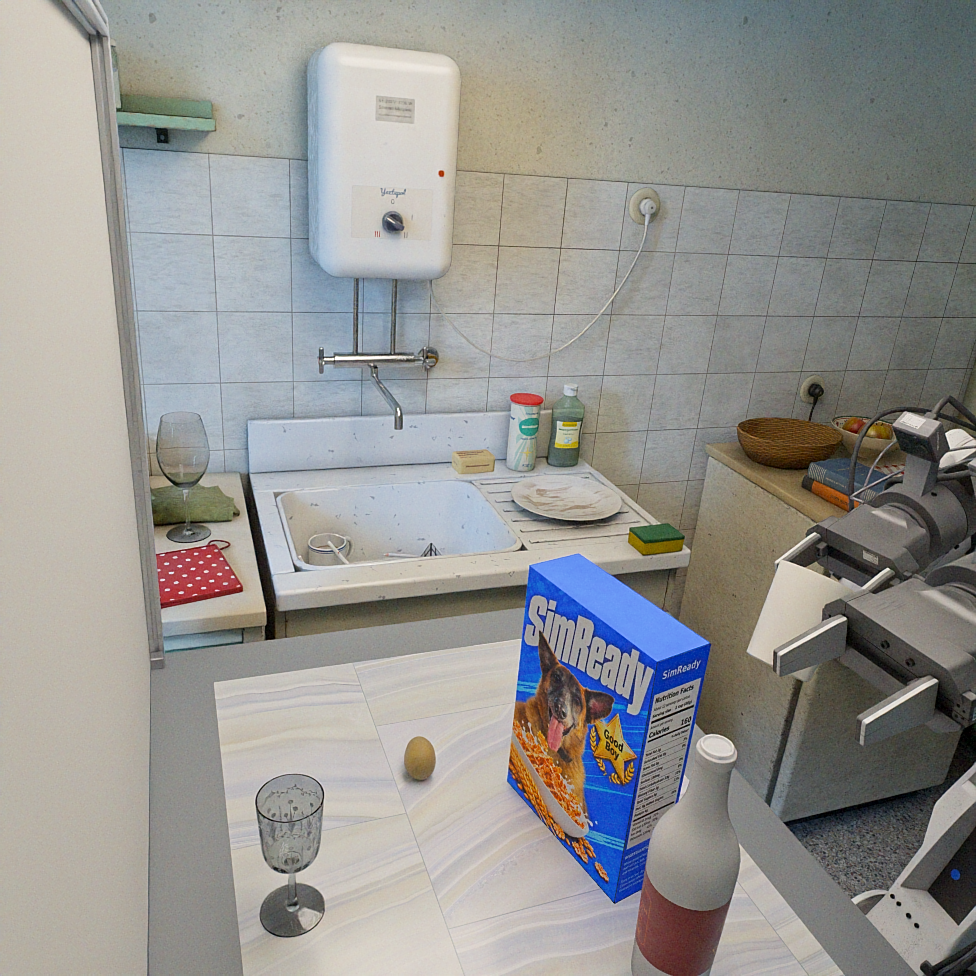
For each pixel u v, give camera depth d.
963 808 1.085
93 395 0.676
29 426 0.376
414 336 1.857
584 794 0.915
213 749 1.073
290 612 1.440
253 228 1.659
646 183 1.902
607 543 1.641
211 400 1.762
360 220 1.524
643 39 1.777
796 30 1.884
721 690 2.204
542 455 2.058
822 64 1.938
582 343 2.004
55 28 0.596
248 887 0.883
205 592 1.341
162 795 0.994
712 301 2.080
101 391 0.752
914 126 2.086
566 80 1.757
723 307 2.098
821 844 2.091
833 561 0.892
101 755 0.554
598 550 1.609
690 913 0.739
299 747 1.088
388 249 1.561
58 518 0.442
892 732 0.533
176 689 1.179
